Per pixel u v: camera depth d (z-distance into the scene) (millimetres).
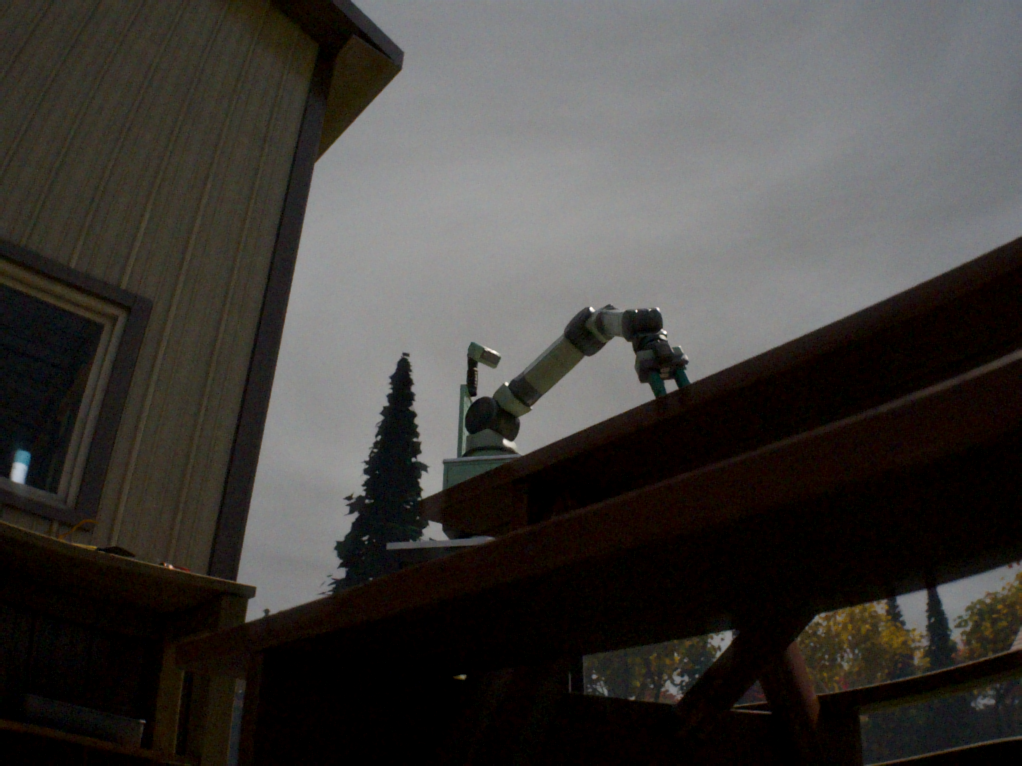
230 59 3995
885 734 48843
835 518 422
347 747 836
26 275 2832
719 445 1080
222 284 3467
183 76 3729
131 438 2921
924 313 783
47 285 2887
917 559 501
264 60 4171
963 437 341
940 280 775
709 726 1219
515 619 661
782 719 1418
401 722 895
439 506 1330
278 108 4104
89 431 2819
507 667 903
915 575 539
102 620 2520
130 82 3477
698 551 478
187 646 970
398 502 24543
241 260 3588
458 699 945
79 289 2973
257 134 3942
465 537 1824
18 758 2154
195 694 2703
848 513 414
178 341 3212
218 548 2982
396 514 24327
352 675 874
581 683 1854
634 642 756
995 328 804
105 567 2133
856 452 381
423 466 26281
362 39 4445
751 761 1339
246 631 847
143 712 2545
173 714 2525
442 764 866
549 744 1037
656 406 1022
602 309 1809
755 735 1376
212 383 3252
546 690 1017
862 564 507
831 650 47776
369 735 860
